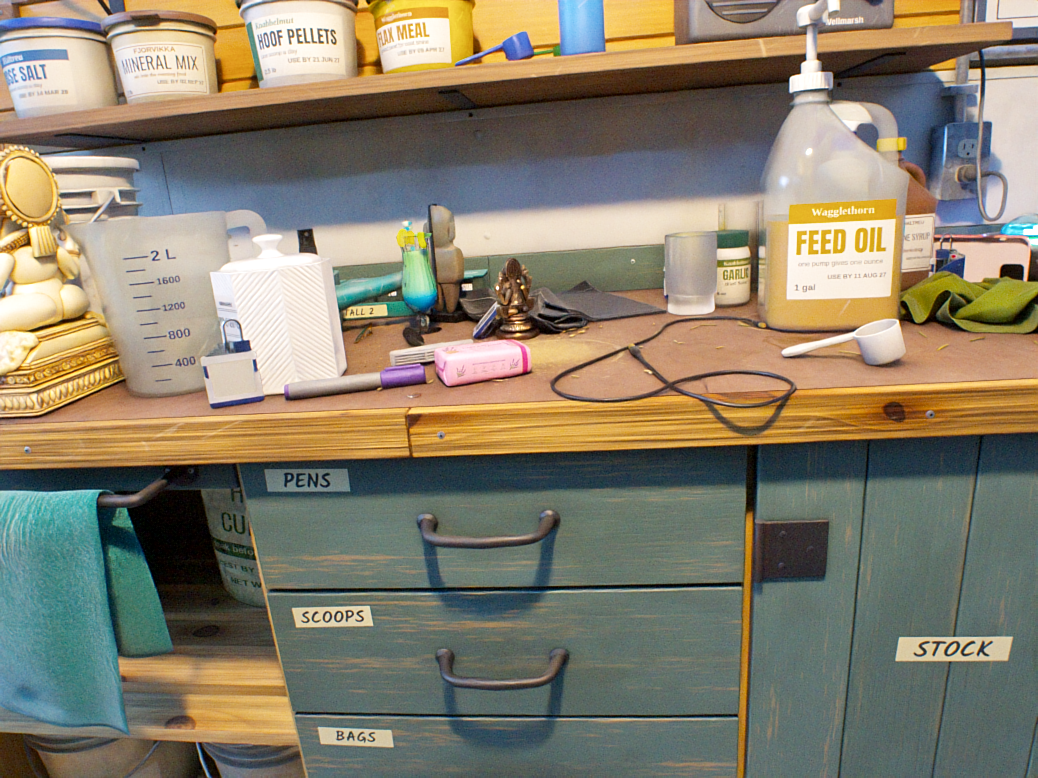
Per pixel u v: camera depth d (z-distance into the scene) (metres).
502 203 1.125
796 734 0.668
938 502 0.585
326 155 1.129
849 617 0.625
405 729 0.710
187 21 0.943
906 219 0.908
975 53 0.975
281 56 0.901
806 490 0.593
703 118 1.060
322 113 1.019
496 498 0.623
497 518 0.628
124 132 1.017
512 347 0.661
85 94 0.974
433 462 0.618
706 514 0.608
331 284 0.706
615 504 0.613
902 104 1.027
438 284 0.976
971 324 0.715
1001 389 0.529
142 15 0.892
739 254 0.904
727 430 0.559
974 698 0.638
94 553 0.602
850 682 0.646
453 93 0.904
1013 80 1.002
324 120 1.106
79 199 0.797
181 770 1.117
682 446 0.567
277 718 0.792
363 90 0.874
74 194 0.791
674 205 1.101
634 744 0.689
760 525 0.597
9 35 0.919
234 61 1.102
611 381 0.626
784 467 0.589
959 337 0.682
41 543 0.594
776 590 0.624
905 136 1.039
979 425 0.539
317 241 1.172
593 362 0.691
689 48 0.825
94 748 0.995
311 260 0.672
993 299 0.703
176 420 0.611
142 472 0.673
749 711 0.667
